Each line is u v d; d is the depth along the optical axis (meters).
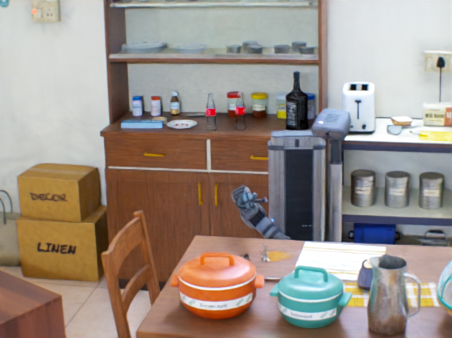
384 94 4.550
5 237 4.963
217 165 4.370
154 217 4.510
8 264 4.999
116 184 4.503
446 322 2.552
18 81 4.933
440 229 4.679
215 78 4.686
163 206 4.484
